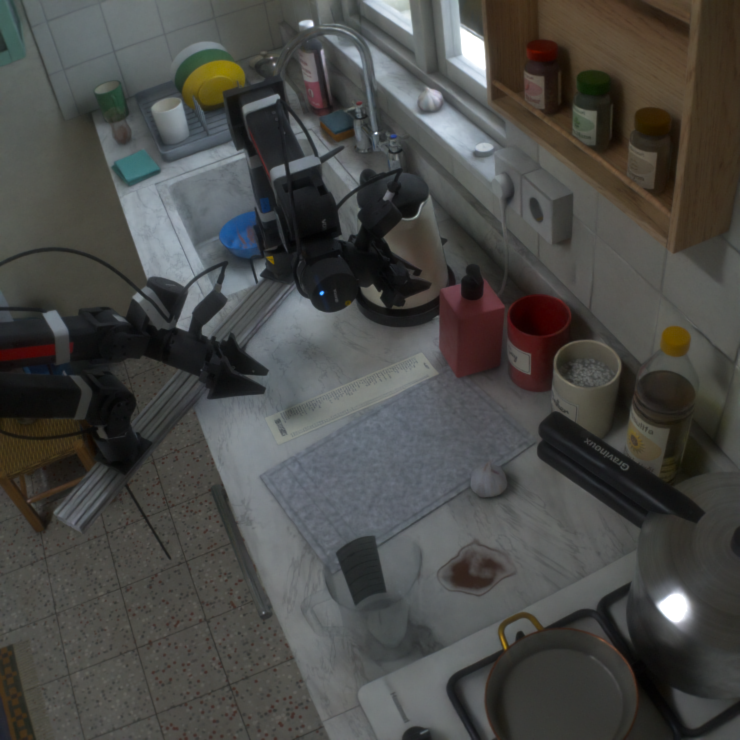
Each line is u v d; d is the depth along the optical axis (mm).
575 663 884
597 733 820
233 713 1843
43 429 2226
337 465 1199
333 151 1073
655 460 988
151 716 1856
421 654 975
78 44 2059
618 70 918
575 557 1041
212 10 2160
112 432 1162
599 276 1175
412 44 1704
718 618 734
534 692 867
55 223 2374
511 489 1132
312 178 1009
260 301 1461
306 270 1018
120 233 2493
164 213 1753
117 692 1909
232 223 1922
